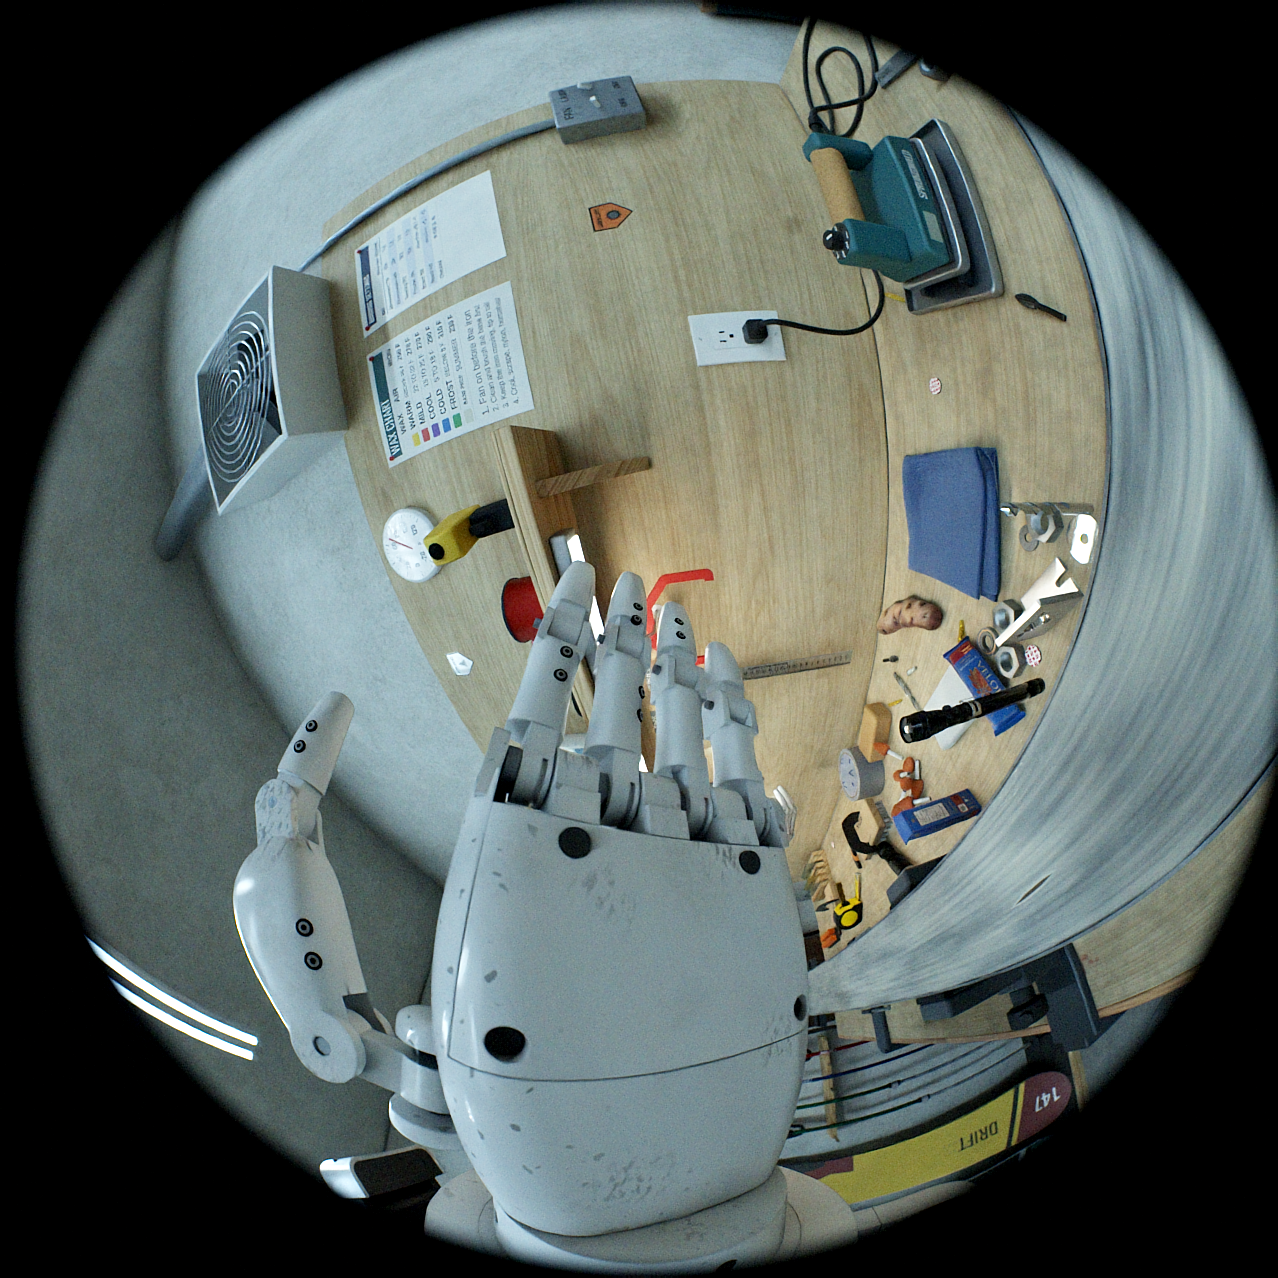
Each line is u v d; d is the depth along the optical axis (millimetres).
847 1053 563
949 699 321
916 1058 417
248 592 537
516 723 73
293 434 265
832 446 386
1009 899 92
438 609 527
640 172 191
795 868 974
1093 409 78
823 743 653
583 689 413
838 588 487
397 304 274
